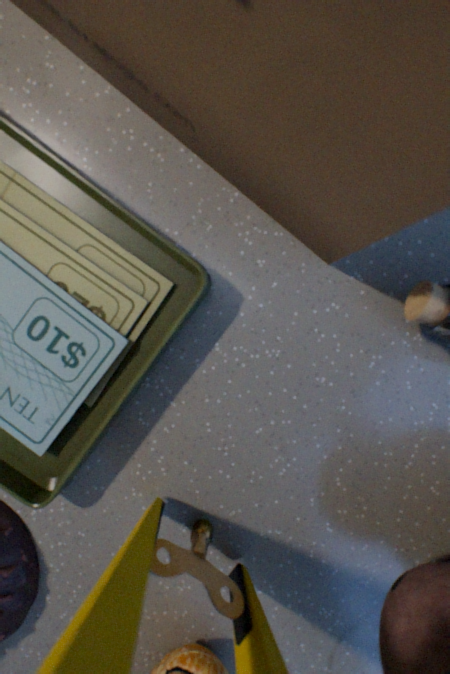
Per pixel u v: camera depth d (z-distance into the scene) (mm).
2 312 124
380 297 127
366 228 77
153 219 126
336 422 133
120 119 122
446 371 129
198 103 82
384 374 130
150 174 124
